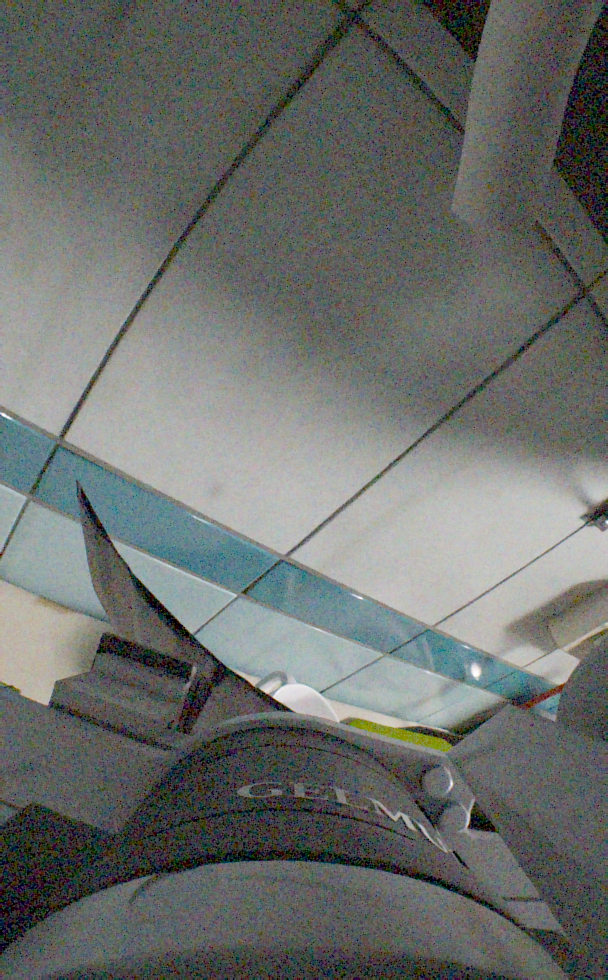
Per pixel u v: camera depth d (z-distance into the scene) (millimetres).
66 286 242
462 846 72
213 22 169
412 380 300
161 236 231
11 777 71
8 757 72
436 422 323
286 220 232
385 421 319
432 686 593
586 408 323
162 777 69
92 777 72
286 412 309
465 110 200
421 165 217
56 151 197
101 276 241
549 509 389
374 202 228
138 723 83
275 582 422
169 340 269
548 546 422
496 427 328
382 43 181
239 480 343
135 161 205
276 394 299
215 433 315
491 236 242
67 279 240
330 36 177
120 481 335
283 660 516
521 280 259
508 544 414
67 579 402
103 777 72
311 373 292
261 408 305
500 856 72
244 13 168
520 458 349
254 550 392
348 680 559
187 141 202
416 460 343
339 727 78
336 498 361
